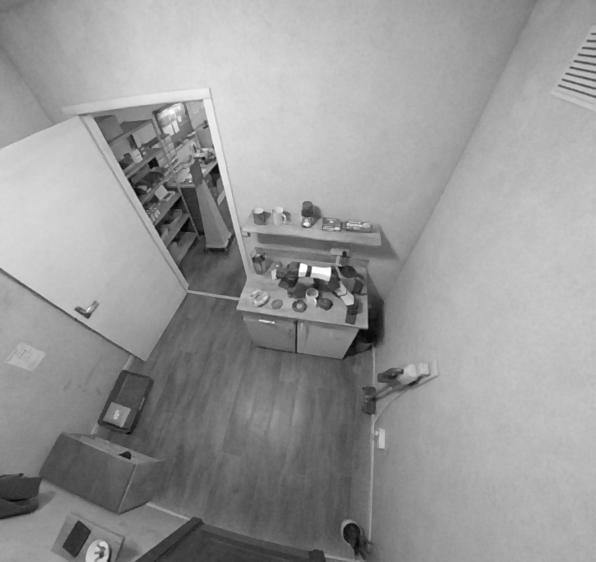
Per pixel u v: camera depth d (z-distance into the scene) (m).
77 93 1.049
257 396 2.055
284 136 1.132
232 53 0.854
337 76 0.869
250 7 0.719
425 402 1.095
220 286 2.855
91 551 0.750
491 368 0.697
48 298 1.236
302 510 1.501
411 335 1.428
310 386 2.101
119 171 1.571
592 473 0.348
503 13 0.590
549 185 0.539
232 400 2.033
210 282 2.898
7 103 0.961
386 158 1.121
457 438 0.791
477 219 0.872
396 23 0.687
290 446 1.788
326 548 1.349
